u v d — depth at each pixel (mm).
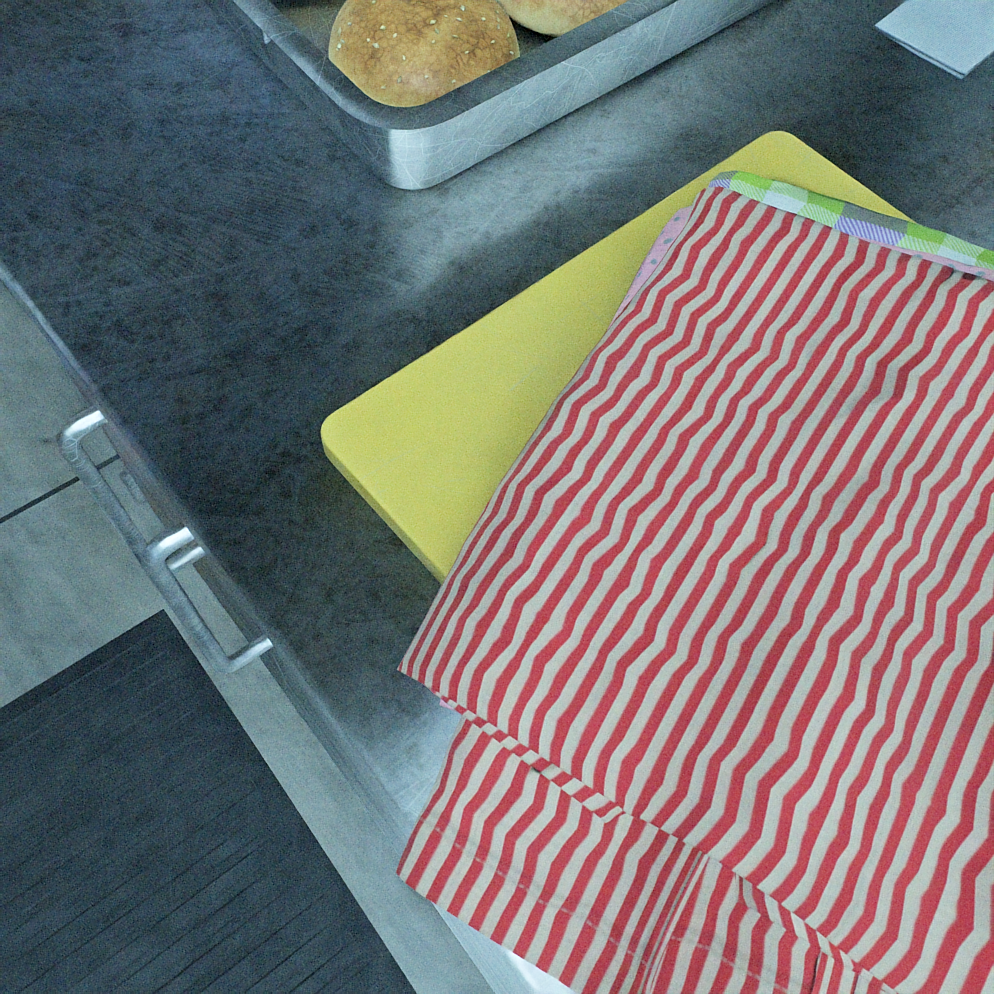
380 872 1132
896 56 547
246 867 1125
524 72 434
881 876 296
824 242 407
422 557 379
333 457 398
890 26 552
